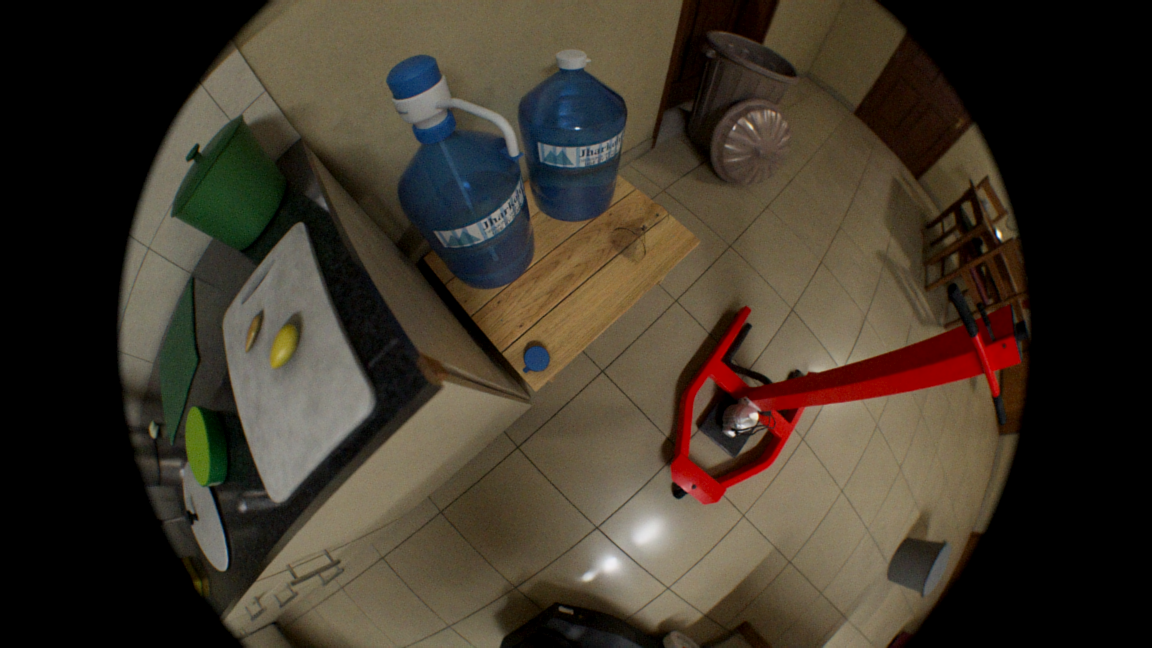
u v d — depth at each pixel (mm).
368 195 589
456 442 576
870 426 1001
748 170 1168
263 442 197
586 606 855
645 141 1287
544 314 834
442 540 923
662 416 1050
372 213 638
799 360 1095
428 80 316
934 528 751
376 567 868
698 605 838
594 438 1031
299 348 223
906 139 1379
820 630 702
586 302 841
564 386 1079
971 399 969
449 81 495
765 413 916
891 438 975
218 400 215
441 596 851
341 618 753
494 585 878
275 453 195
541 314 832
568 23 518
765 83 834
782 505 939
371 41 292
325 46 233
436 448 495
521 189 611
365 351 234
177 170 135
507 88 616
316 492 198
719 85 976
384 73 373
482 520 951
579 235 897
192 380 220
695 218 1268
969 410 948
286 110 275
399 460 388
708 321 1140
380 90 400
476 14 375
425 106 350
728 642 761
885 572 744
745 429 846
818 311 1153
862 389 455
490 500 972
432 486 793
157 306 205
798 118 1582
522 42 509
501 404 611
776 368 1088
